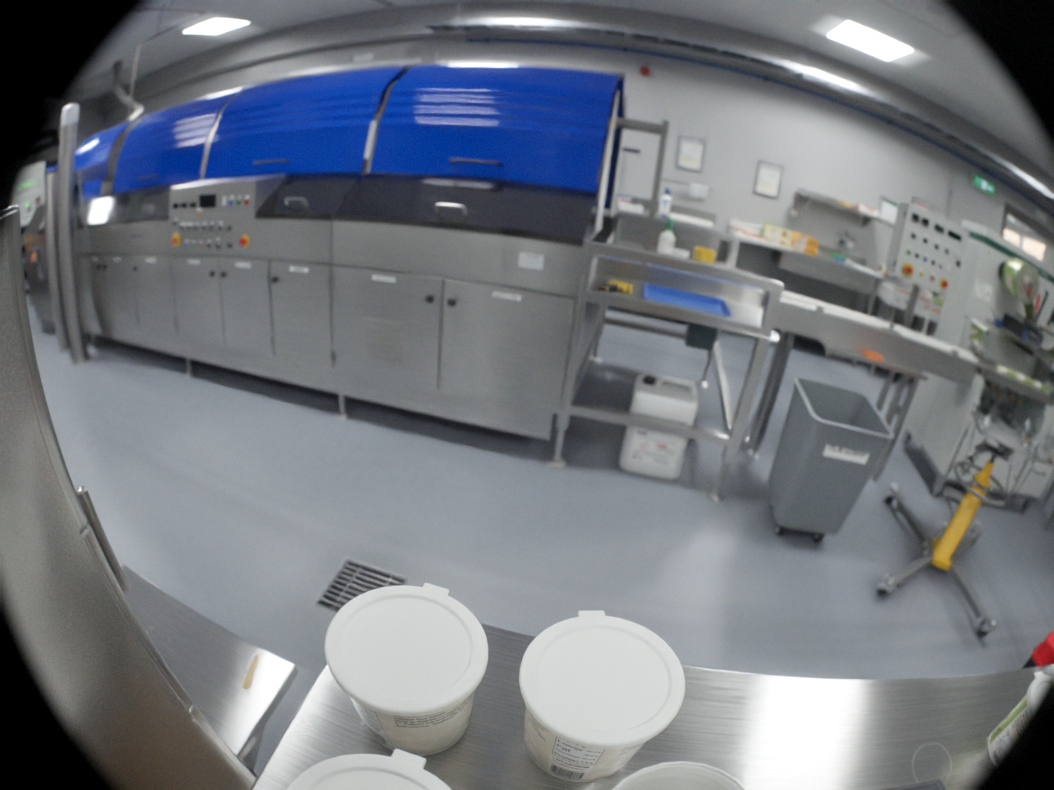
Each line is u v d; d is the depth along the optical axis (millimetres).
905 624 1624
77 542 247
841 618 1680
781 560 1977
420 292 2142
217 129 2294
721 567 1926
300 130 2204
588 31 3679
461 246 2018
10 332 171
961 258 2104
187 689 596
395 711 331
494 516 2071
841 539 2114
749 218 4408
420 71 2174
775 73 3641
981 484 1653
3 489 174
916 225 2121
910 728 415
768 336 1944
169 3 2211
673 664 397
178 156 2369
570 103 2011
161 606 721
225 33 3738
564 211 1993
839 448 1778
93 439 2011
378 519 1958
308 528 1844
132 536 1558
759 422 2648
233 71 4563
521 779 393
